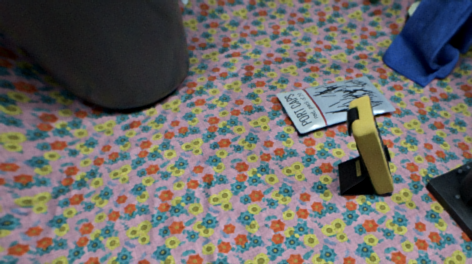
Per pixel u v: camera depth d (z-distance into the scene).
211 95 0.559
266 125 0.524
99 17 0.410
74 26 0.414
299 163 0.487
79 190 0.452
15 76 0.545
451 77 0.611
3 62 0.553
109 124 0.519
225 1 0.711
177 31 0.487
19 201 0.438
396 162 0.494
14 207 0.433
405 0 0.727
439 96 0.582
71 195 0.447
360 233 0.431
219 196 0.453
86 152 0.487
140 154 0.487
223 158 0.487
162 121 0.524
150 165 0.477
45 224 0.423
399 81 0.599
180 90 0.565
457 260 0.416
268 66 0.607
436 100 0.576
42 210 0.433
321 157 0.494
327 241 0.424
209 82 0.578
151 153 0.489
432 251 0.421
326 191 0.463
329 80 0.590
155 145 0.497
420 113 0.555
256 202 0.450
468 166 0.467
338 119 0.515
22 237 0.412
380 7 0.720
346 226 0.436
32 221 0.424
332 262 0.409
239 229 0.428
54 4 0.403
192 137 0.507
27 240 0.410
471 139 0.529
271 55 0.626
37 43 0.444
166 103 0.547
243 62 0.612
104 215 0.432
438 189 0.452
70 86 0.494
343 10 0.716
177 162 0.481
